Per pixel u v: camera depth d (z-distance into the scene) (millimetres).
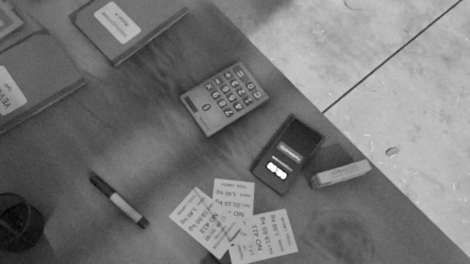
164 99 989
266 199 914
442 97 1863
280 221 882
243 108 971
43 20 1052
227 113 961
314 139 957
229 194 906
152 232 880
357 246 888
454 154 1771
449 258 889
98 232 876
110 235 875
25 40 1030
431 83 1886
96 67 1012
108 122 963
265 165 930
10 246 858
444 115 1833
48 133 948
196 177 925
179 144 951
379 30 1975
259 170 926
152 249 868
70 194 901
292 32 1953
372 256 882
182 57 1031
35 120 958
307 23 1973
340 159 954
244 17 1973
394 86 1873
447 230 1659
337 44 1940
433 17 2011
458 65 1923
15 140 939
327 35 1955
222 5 1992
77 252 861
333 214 909
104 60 1019
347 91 1861
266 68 1030
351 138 1777
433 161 1757
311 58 1908
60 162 925
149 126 963
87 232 875
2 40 1025
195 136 959
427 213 1679
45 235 870
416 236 901
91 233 875
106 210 892
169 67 1020
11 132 945
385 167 1738
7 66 987
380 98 1850
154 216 892
